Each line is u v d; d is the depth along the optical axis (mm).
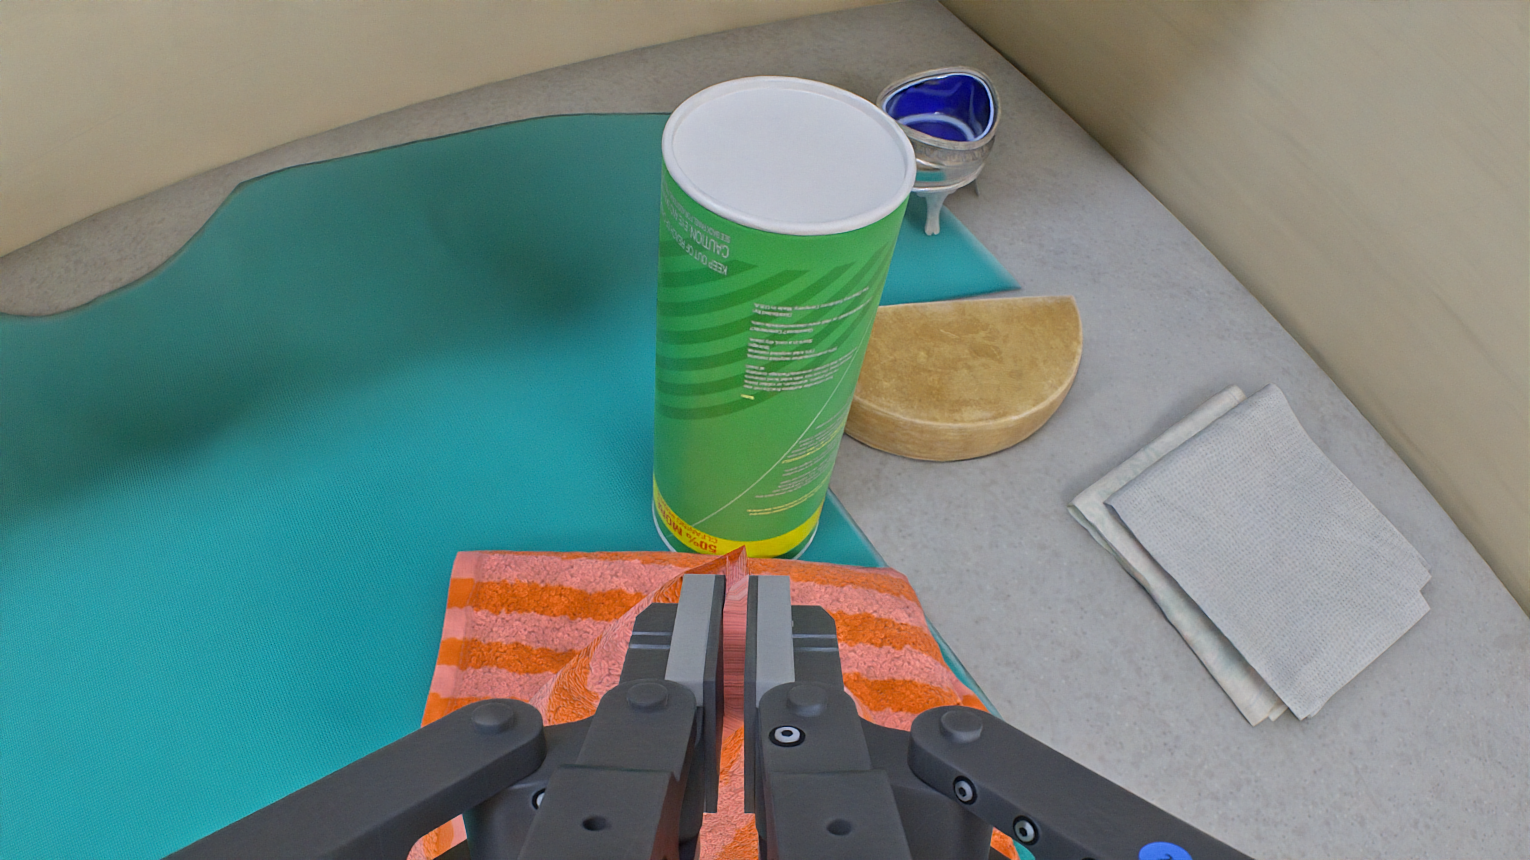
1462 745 380
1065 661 380
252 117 468
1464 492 450
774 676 130
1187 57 502
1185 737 368
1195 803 353
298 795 97
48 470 357
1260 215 505
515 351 425
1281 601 399
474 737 111
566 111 527
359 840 92
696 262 251
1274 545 415
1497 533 438
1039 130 575
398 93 511
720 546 358
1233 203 518
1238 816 352
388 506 374
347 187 470
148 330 404
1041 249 512
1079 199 542
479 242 459
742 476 320
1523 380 398
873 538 400
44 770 291
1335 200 458
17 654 311
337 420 393
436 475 385
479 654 339
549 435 403
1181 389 470
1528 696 399
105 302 409
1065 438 442
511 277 449
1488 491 436
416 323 427
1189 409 463
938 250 496
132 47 392
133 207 451
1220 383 477
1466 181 388
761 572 353
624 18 552
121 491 358
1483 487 438
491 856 113
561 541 377
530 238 464
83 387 382
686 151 246
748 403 288
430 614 352
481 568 349
